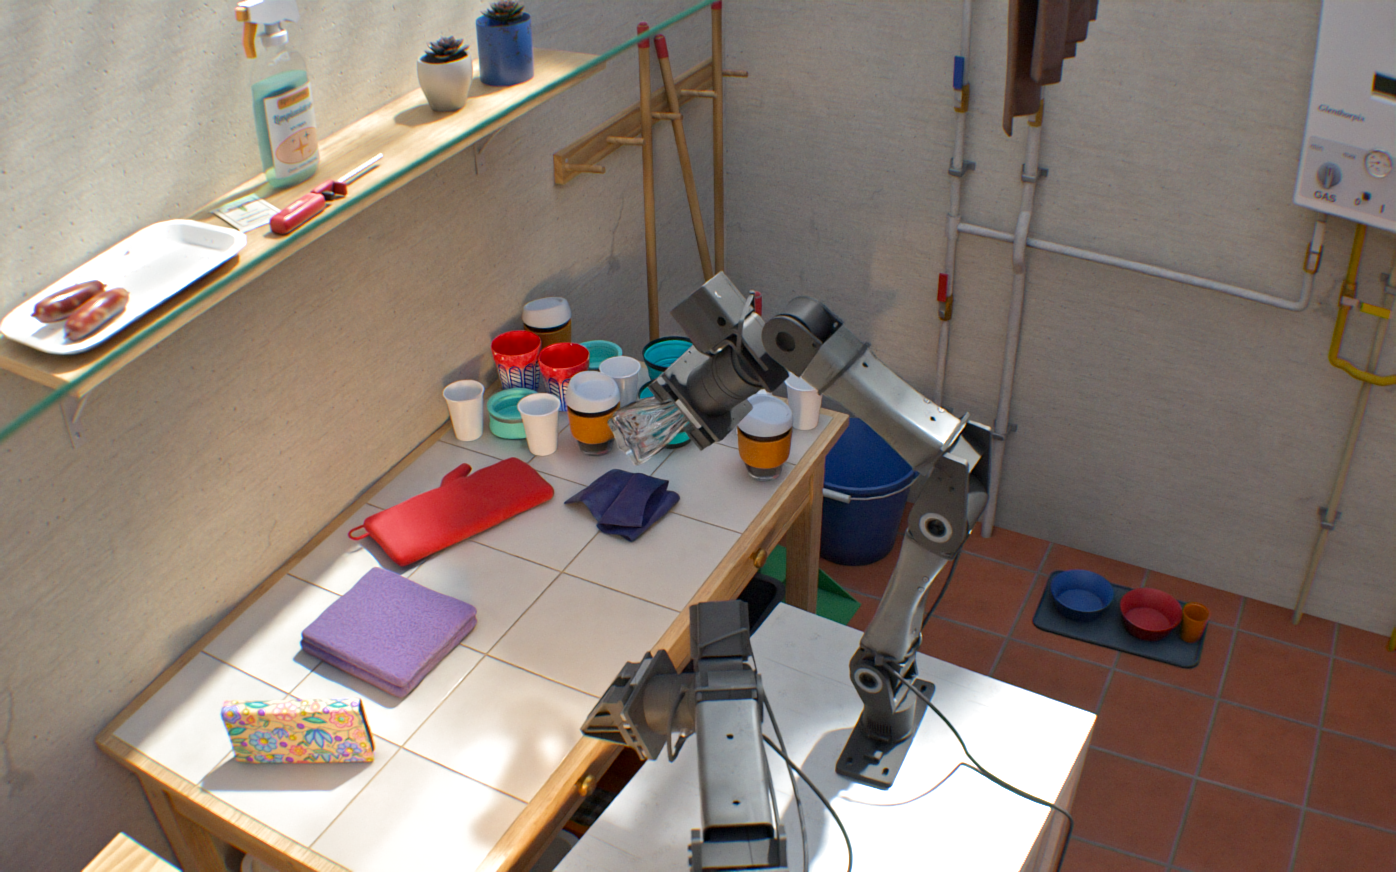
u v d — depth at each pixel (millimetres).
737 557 1977
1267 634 2881
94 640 1636
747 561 2118
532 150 2317
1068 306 2837
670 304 2987
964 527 1374
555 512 2071
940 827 1517
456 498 2053
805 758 1616
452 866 1503
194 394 1715
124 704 1714
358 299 1991
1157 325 2755
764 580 2451
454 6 1996
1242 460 2818
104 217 1483
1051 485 3103
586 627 1852
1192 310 2695
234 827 1552
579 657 1802
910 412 1367
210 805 1571
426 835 1542
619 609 1882
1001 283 2887
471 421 2213
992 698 1691
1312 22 2240
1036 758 1601
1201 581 3035
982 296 2927
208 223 1587
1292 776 2518
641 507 2008
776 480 2132
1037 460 3085
